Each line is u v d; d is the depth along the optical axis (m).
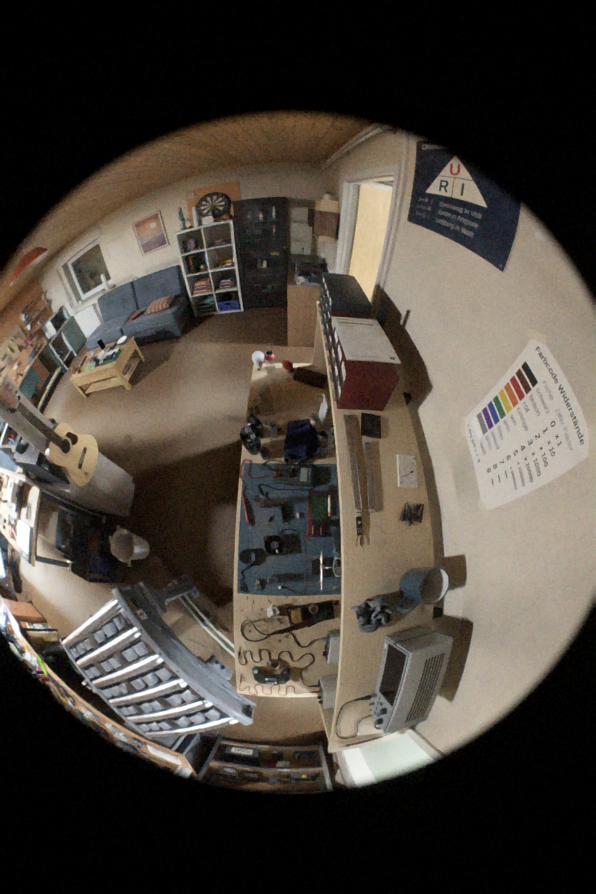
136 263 1.974
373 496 0.506
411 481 0.512
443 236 0.274
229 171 0.941
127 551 1.378
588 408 0.072
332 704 0.416
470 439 0.388
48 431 0.665
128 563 1.218
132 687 0.430
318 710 0.877
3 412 0.344
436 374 0.509
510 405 0.258
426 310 0.490
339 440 0.571
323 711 0.393
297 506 0.916
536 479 0.195
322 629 0.692
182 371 2.302
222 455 1.852
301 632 0.688
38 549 1.255
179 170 0.550
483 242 0.161
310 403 1.140
